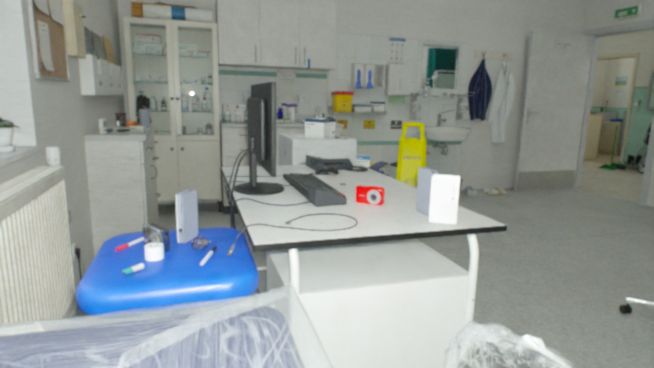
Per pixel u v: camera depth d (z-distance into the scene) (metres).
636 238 3.911
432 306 1.343
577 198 5.516
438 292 1.340
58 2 2.212
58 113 2.188
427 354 1.373
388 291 1.284
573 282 2.908
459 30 5.323
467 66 5.441
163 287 0.971
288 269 1.373
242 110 4.400
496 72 5.595
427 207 1.323
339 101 4.828
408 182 4.030
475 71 5.476
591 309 2.531
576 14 5.801
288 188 1.682
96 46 3.094
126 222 2.859
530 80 5.568
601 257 3.400
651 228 4.244
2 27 1.747
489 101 5.588
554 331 2.276
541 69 5.588
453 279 1.348
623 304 2.605
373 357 1.312
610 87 10.822
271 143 1.387
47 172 1.630
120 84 3.666
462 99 5.503
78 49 2.381
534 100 5.646
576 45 5.687
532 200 5.336
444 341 1.384
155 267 1.052
